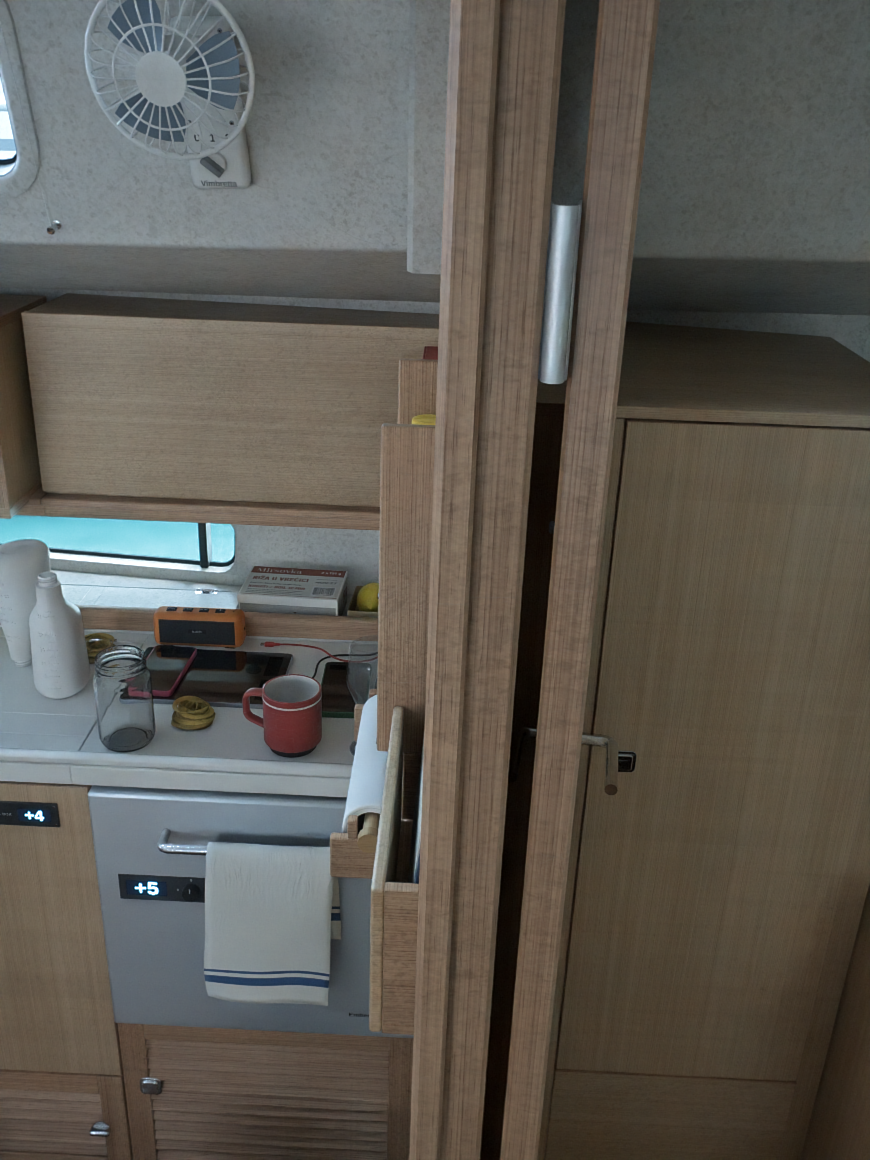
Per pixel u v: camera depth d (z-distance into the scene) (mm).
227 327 1705
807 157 1197
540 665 1402
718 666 1393
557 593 490
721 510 1306
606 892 1550
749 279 1416
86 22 1192
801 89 1155
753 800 1476
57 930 1575
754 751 1444
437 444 455
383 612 965
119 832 1481
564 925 1577
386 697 1001
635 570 1343
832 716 1418
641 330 1690
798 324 1701
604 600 1361
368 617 1812
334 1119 1714
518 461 455
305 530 1959
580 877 1540
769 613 1360
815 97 1158
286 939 1475
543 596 1362
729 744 1441
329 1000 1593
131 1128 1740
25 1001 1635
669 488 1297
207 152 1129
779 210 1237
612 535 1326
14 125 1266
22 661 1695
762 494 1296
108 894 1526
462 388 435
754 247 1267
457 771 511
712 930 1571
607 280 431
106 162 1289
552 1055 1684
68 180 1308
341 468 1793
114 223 1336
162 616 1753
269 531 1968
